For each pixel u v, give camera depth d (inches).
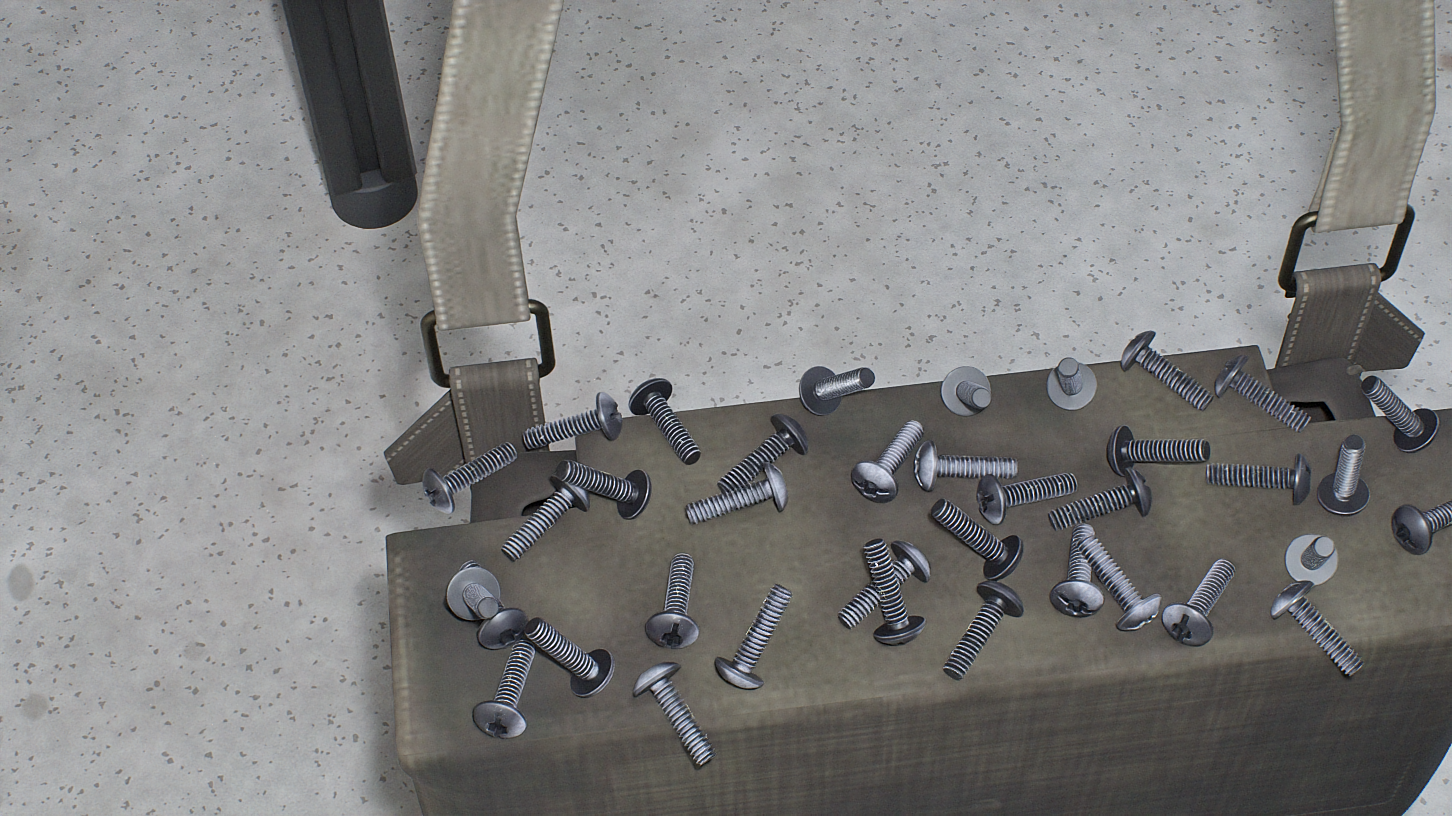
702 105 32.00
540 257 30.50
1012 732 19.09
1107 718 19.10
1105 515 19.29
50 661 27.12
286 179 31.38
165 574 27.79
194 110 32.15
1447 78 32.02
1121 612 18.74
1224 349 20.25
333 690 26.83
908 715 18.59
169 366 29.59
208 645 27.21
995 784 19.88
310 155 31.62
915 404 19.97
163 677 26.97
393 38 32.87
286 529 28.12
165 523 28.21
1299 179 31.01
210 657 27.11
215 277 30.42
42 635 27.33
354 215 30.65
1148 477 19.50
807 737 18.69
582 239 30.66
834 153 31.44
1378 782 20.90
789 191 31.06
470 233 17.84
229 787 26.13
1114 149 31.38
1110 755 19.70
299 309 30.08
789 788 19.42
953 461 19.32
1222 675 18.73
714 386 29.23
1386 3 17.01
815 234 30.62
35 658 27.15
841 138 31.59
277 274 30.43
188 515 28.27
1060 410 19.91
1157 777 20.19
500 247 18.01
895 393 20.04
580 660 18.16
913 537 19.21
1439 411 19.83
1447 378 29.06
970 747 19.22
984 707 18.65
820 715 18.42
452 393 19.42
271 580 27.71
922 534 19.22
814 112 31.88
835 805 19.81
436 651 18.67
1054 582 18.92
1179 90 31.98
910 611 18.79
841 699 18.39
